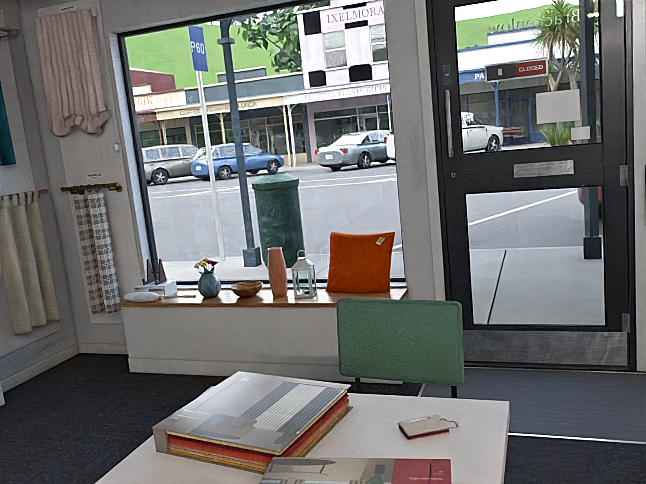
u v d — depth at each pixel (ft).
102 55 12.376
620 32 9.376
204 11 11.501
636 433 8.257
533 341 10.716
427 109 10.468
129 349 12.459
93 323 13.841
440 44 10.269
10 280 11.960
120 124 12.587
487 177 10.438
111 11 12.148
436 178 10.645
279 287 11.393
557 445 8.167
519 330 10.762
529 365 10.830
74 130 12.955
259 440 3.775
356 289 11.245
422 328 5.659
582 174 9.939
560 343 10.571
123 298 13.390
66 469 8.846
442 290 10.997
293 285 11.229
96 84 12.271
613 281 10.099
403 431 4.028
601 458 7.762
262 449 3.682
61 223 13.588
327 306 10.762
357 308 5.926
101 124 12.371
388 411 4.385
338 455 3.855
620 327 10.202
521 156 10.192
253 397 4.419
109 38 12.293
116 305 13.066
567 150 9.943
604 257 10.104
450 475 3.196
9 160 11.834
